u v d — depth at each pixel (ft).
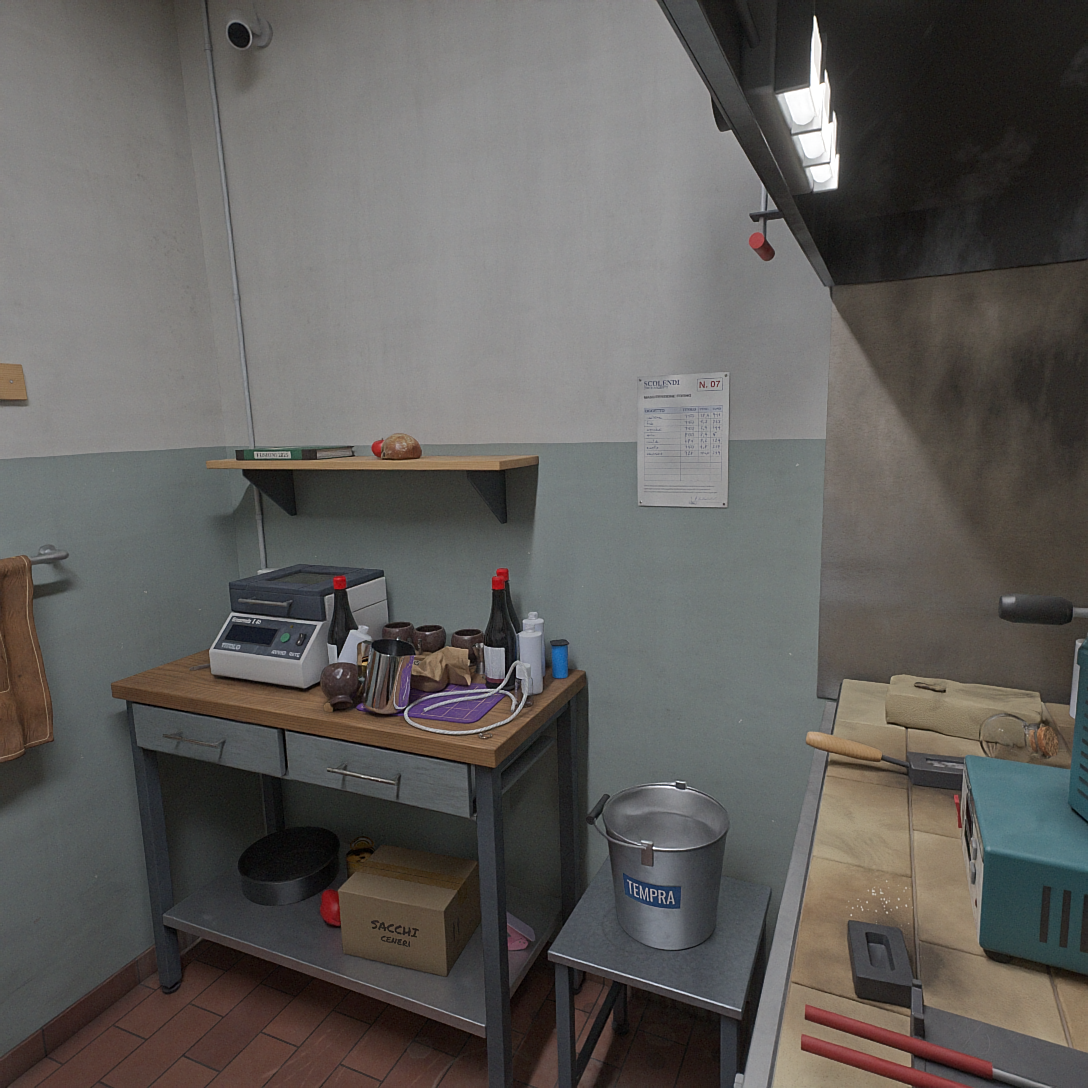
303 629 5.997
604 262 5.575
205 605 7.343
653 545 5.793
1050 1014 2.356
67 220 6.011
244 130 6.719
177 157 6.872
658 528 5.753
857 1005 2.392
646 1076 5.756
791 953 2.672
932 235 4.631
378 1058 5.989
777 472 5.316
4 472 5.666
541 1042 6.081
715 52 1.680
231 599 6.351
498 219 5.865
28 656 5.619
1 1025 5.885
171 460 6.928
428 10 5.814
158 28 6.672
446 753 4.916
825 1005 2.394
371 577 6.526
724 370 5.348
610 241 5.530
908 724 4.381
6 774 5.790
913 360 4.835
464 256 6.040
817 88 2.329
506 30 5.589
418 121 6.006
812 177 3.016
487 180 5.848
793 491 5.293
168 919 6.562
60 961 6.259
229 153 6.831
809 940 2.681
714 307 5.303
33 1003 6.089
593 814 5.174
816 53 2.252
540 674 5.654
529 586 6.314
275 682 5.940
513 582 6.373
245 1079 5.860
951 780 3.685
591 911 5.303
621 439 5.754
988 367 4.676
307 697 5.758
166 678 6.307
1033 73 3.816
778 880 5.843
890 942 2.550
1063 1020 2.349
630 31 5.230
